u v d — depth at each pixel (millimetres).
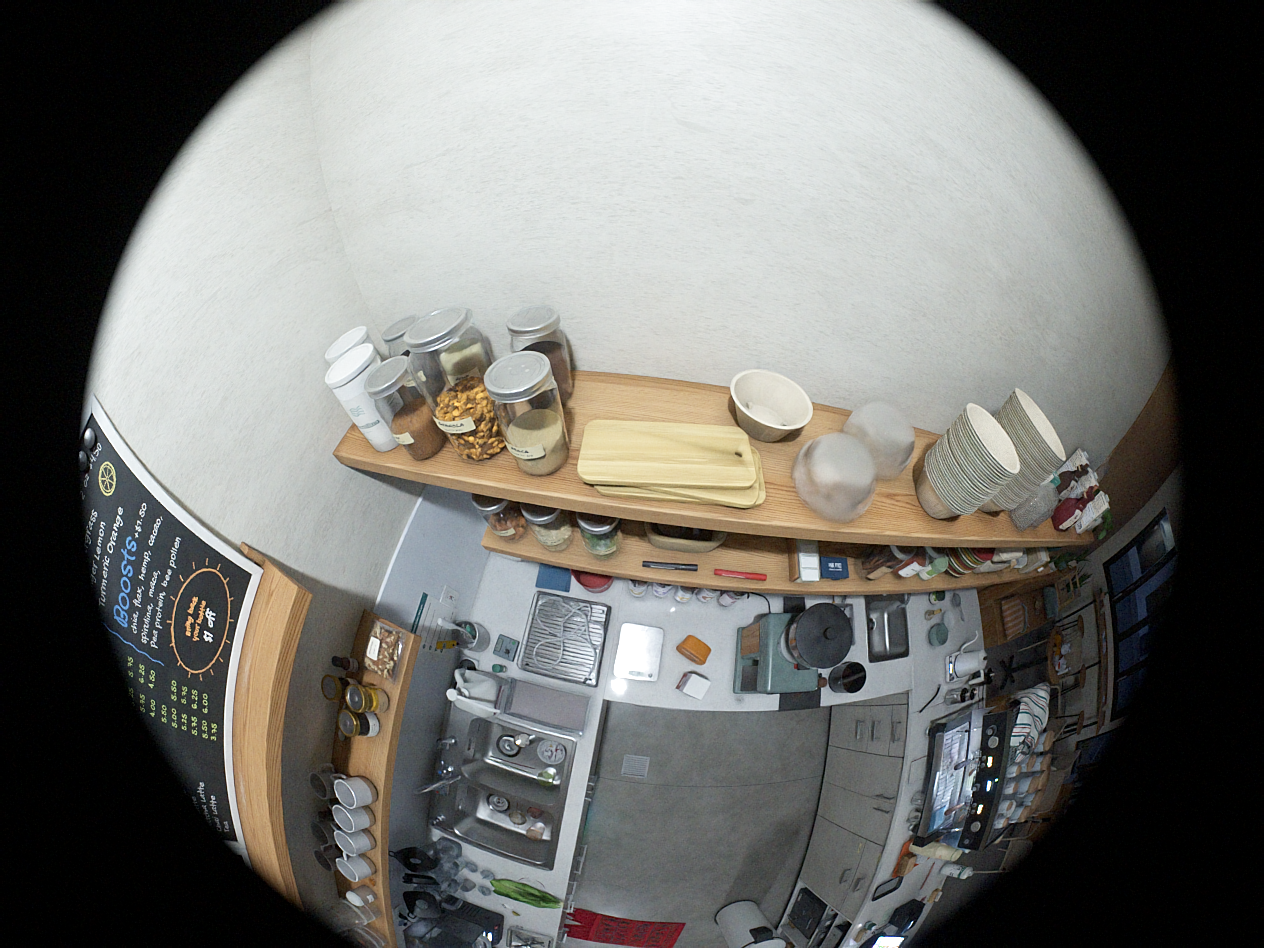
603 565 734
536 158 310
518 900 345
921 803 448
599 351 602
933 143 140
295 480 417
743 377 542
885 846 386
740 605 1234
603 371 642
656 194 351
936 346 413
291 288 307
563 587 1272
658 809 1239
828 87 149
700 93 211
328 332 442
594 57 172
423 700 801
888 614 1233
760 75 167
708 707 989
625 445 478
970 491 327
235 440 258
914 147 165
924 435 564
